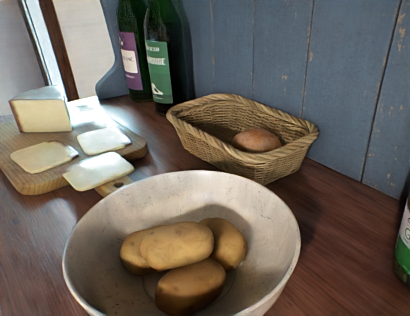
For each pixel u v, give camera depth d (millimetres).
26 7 1796
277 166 515
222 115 686
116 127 668
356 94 487
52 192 537
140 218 421
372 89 468
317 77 528
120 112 792
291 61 557
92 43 2172
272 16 561
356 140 510
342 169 545
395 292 367
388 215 465
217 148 525
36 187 526
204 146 563
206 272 325
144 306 338
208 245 334
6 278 403
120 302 334
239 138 546
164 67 708
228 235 364
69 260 324
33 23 1826
